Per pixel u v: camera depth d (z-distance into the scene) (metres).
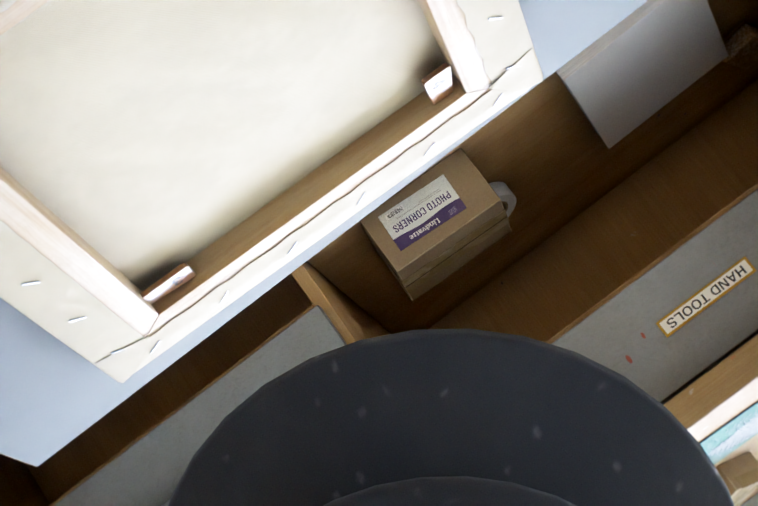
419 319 2.792
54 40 0.804
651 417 0.074
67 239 0.913
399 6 0.954
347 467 0.072
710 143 2.805
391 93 1.022
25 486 2.891
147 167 0.933
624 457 0.073
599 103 2.454
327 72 0.963
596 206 2.827
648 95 2.529
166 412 2.929
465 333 0.074
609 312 2.185
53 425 1.118
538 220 2.751
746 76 2.774
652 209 2.802
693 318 2.156
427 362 0.073
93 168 0.904
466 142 2.387
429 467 0.071
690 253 2.178
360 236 2.430
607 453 0.073
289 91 0.957
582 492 0.072
